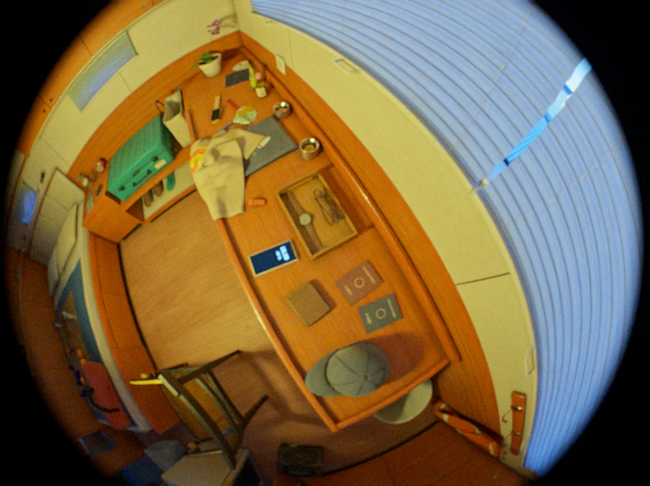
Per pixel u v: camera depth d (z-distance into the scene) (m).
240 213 0.775
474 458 0.456
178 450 0.944
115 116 0.804
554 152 0.112
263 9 0.434
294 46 0.535
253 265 0.720
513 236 0.243
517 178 0.192
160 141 1.019
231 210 0.772
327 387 0.618
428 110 0.287
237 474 0.737
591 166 0.052
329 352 0.665
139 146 1.018
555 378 0.133
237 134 0.837
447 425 0.998
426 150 0.370
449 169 0.340
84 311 0.776
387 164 0.527
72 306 0.766
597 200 0.055
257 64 0.943
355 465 1.067
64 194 0.720
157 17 0.303
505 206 0.233
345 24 0.275
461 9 0.076
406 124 0.377
